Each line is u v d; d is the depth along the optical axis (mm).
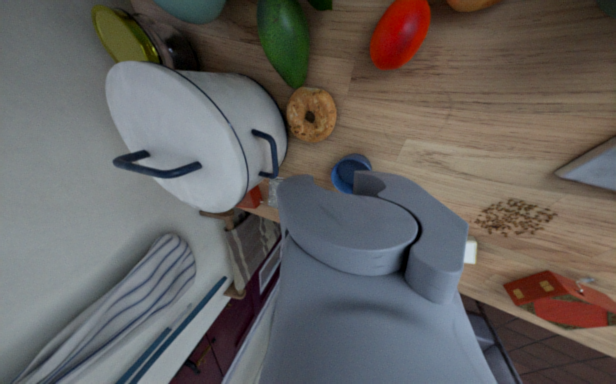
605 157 243
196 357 990
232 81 291
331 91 304
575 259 317
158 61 303
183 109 220
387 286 59
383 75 272
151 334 618
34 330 391
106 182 388
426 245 58
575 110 240
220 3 263
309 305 56
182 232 581
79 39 325
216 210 315
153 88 220
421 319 50
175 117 228
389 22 213
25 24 292
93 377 517
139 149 286
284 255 76
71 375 391
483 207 316
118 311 434
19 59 293
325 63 289
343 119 319
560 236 307
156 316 511
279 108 344
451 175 307
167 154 264
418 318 50
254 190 462
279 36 235
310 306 55
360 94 292
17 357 391
